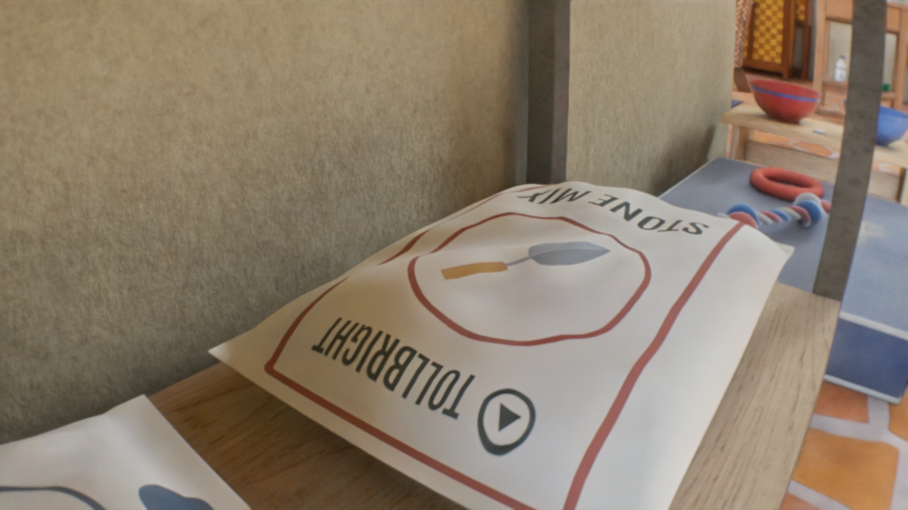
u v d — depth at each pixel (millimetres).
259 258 421
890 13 1790
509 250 345
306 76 409
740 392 346
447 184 561
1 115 256
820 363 364
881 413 495
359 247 495
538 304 296
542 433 235
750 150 1196
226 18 348
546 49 569
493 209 396
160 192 348
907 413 484
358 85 448
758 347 391
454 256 335
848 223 421
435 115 523
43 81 270
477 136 577
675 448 225
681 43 961
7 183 269
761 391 344
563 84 590
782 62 3288
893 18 1788
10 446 205
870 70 367
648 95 886
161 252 359
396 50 467
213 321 403
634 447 224
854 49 371
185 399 357
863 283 587
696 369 259
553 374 257
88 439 233
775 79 3327
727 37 1202
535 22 566
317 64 413
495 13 549
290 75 399
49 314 306
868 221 775
